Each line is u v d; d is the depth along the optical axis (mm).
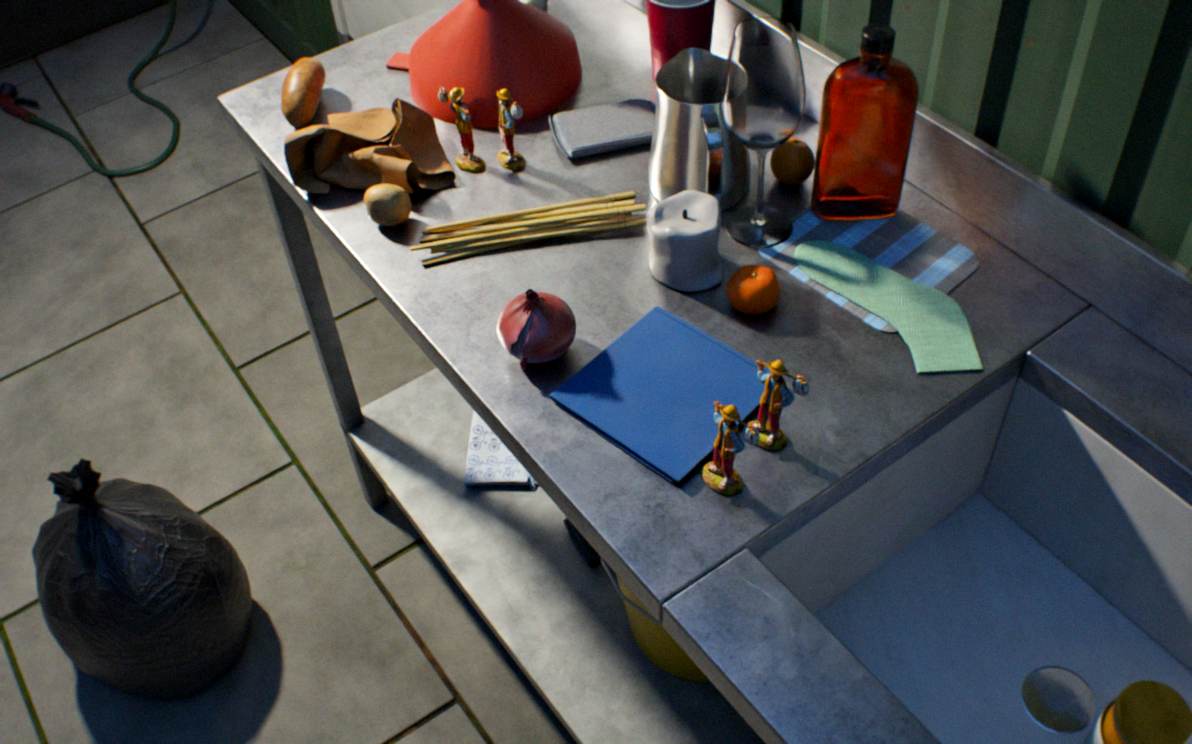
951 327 1052
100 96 3057
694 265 1090
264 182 1500
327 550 1964
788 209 1190
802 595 1050
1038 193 1058
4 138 2951
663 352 1046
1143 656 1041
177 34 3264
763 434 971
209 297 2443
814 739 787
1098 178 1013
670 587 882
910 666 1056
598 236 1178
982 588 1108
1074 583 1104
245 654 1829
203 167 2782
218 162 2792
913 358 1031
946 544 1148
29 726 1752
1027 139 1080
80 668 1729
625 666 1531
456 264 1162
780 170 1192
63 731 1744
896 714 795
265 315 2391
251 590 1915
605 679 1519
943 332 1049
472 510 1729
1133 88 935
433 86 1321
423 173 1263
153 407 2227
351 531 1989
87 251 2585
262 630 1859
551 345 1021
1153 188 979
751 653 838
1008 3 1011
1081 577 1108
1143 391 987
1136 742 878
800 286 1108
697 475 956
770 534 921
